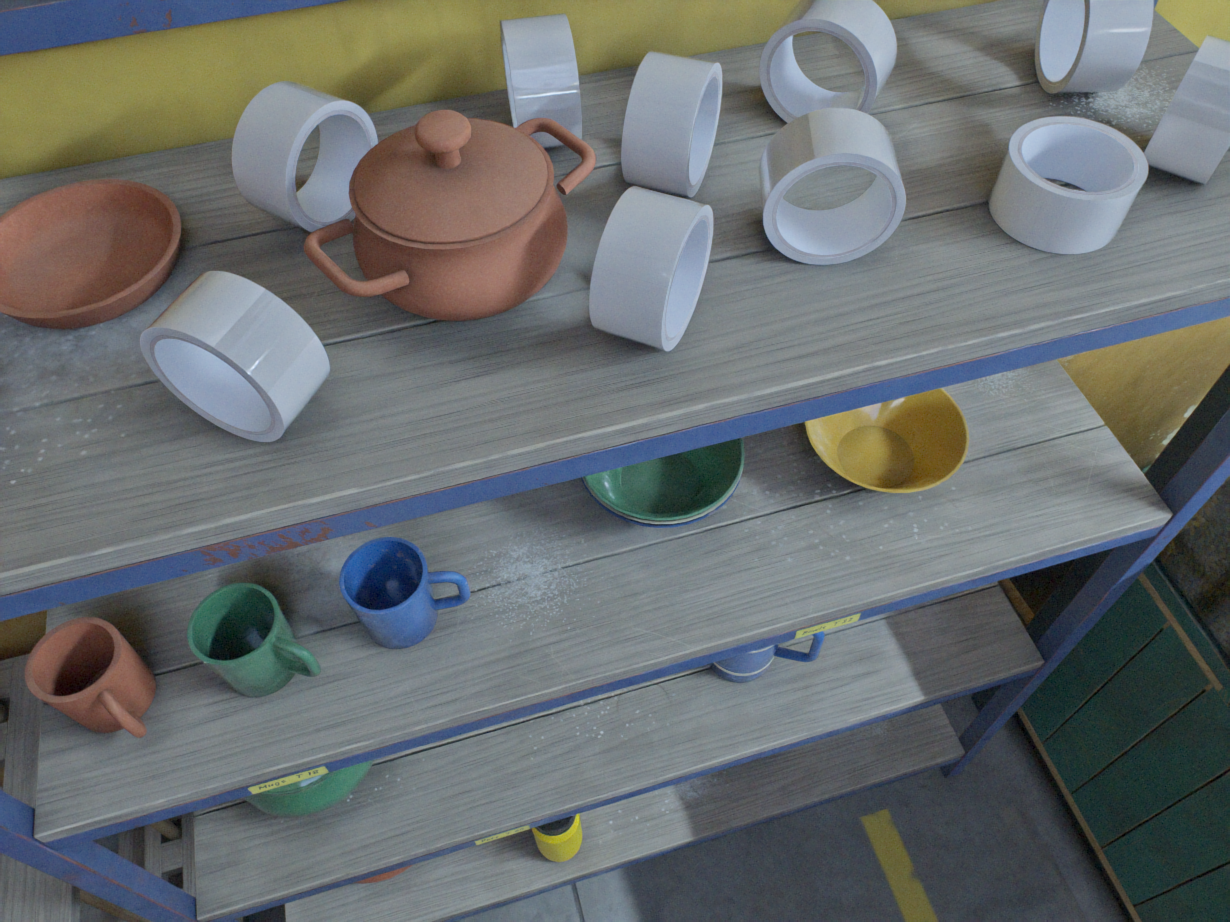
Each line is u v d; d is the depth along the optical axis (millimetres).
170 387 578
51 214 687
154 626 934
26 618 1199
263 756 858
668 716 1268
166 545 557
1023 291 659
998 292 659
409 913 1480
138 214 695
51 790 842
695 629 927
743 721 1263
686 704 1277
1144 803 1402
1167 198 715
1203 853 1300
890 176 613
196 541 562
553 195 620
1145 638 1310
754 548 979
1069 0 781
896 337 635
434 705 885
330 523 586
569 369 621
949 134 762
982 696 1770
